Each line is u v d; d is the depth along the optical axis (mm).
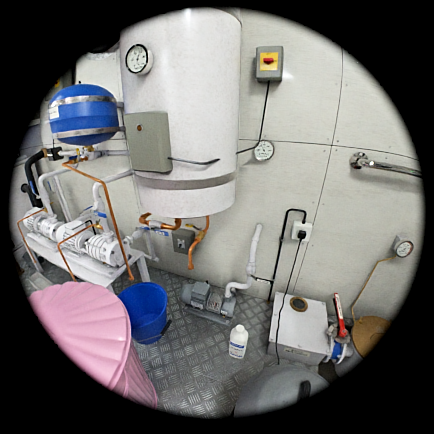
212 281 1349
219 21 400
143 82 445
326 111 683
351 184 764
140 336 879
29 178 1315
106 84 961
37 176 1581
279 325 909
